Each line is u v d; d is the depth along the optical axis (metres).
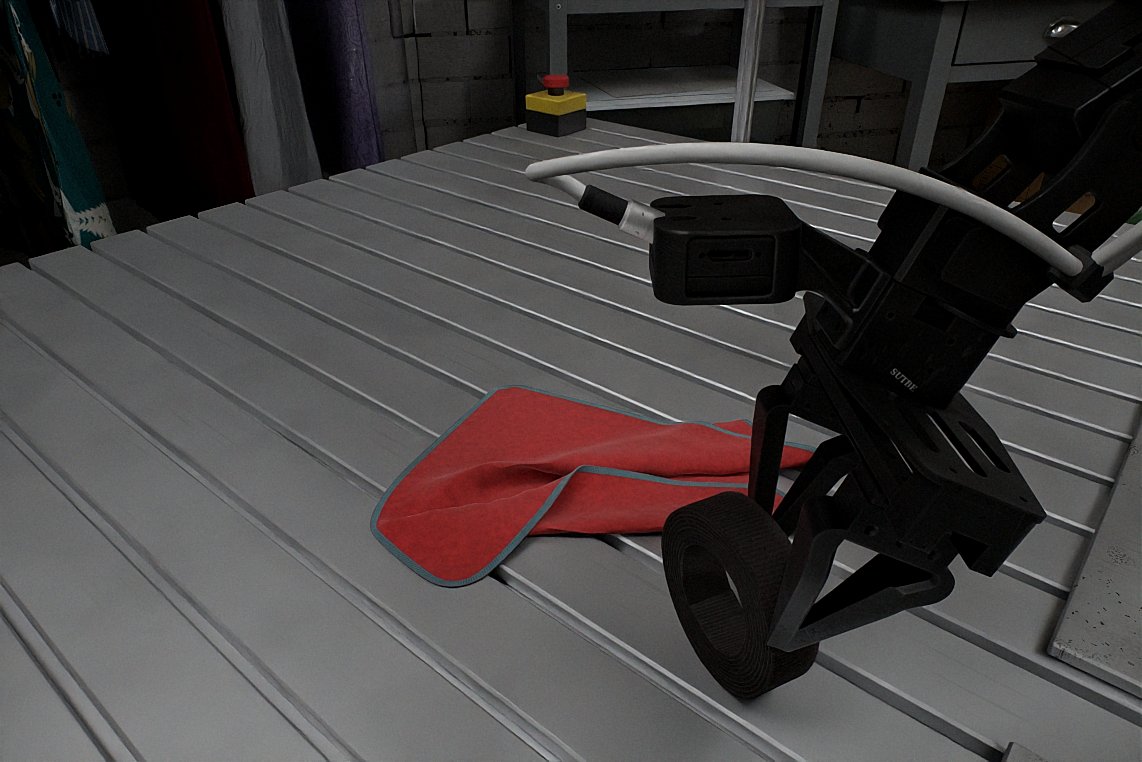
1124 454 0.518
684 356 0.630
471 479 0.474
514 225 0.882
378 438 0.535
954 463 0.237
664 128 2.208
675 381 0.597
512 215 0.910
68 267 0.783
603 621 0.399
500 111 2.074
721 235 0.247
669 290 0.257
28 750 0.339
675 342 0.649
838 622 0.293
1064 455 0.517
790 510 0.355
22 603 0.410
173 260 0.798
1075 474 0.509
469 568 0.429
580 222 0.890
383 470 0.505
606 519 0.452
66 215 0.952
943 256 0.246
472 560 0.433
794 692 0.363
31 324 0.678
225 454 0.519
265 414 0.562
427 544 0.439
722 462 0.495
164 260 0.798
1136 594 0.402
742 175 1.047
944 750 0.339
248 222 0.891
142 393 0.584
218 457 0.517
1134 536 0.439
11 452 0.522
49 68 0.923
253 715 0.354
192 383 0.596
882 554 0.288
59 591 0.417
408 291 0.734
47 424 0.549
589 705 0.358
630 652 0.385
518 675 0.372
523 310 0.704
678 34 2.087
